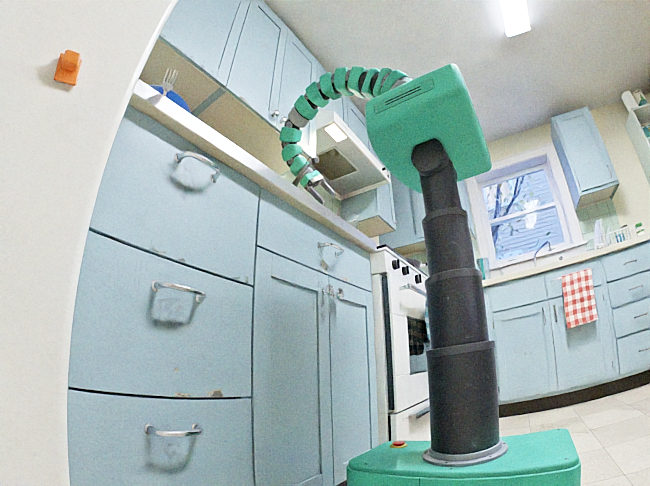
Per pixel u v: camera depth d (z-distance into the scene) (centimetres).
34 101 23.1
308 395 78.9
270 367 70.1
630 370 127.5
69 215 26.5
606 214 206.2
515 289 190.2
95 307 38.5
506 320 188.4
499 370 180.1
